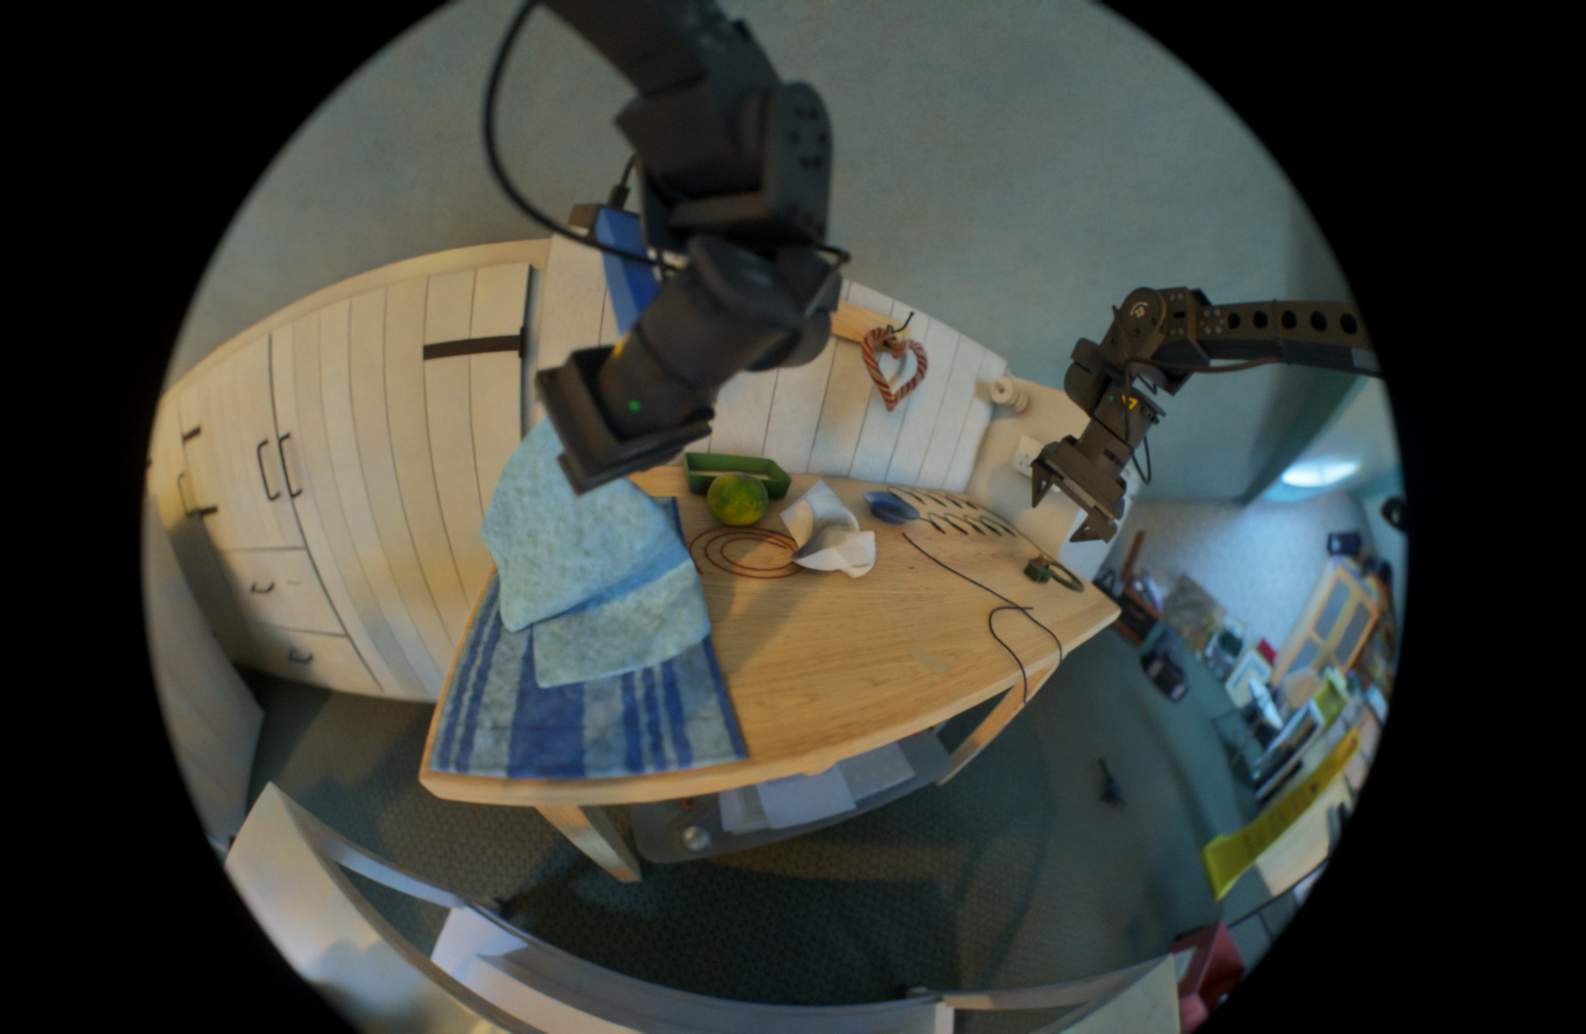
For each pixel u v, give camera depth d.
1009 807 0.801
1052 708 1.205
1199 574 2.016
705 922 0.489
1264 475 0.713
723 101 0.055
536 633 0.231
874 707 0.252
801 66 0.130
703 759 0.189
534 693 0.193
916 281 0.515
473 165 0.153
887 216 0.367
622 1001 0.208
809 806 0.670
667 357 0.133
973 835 0.726
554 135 0.169
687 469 0.521
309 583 0.356
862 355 0.576
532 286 0.380
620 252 0.124
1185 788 0.675
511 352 0.411
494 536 0.239
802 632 0.314
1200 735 0.947
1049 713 1.178
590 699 0.204
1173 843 0.466
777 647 0.292
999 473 0.827
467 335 0.361
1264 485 0.736
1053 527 0.683
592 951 0.355
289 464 0.236
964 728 1.094
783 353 0.170
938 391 0.734
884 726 0.237
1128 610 1.889
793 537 0.470
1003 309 0.540
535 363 0.453
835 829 0.747
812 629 0.320
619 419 0.164
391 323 0.273
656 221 0.118
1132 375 0.171
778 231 0.120
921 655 0.312
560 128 0.162
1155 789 0.734
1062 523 0.659
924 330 0.637
